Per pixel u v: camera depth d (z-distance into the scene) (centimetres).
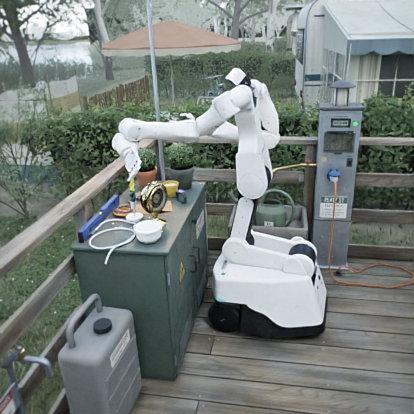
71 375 158.2
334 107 250.3
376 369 206.5
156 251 174.4
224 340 229.0
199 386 200.1
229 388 198.4
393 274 283.7
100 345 159.7
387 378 201.0
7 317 333.6
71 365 156.0
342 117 252.6
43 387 262.9
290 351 219.7
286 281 215.5
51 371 137.9
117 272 183.3
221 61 1305.0
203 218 252.5
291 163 448.2
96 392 158.6
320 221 281.4
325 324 238.5
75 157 522.8
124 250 176.6
